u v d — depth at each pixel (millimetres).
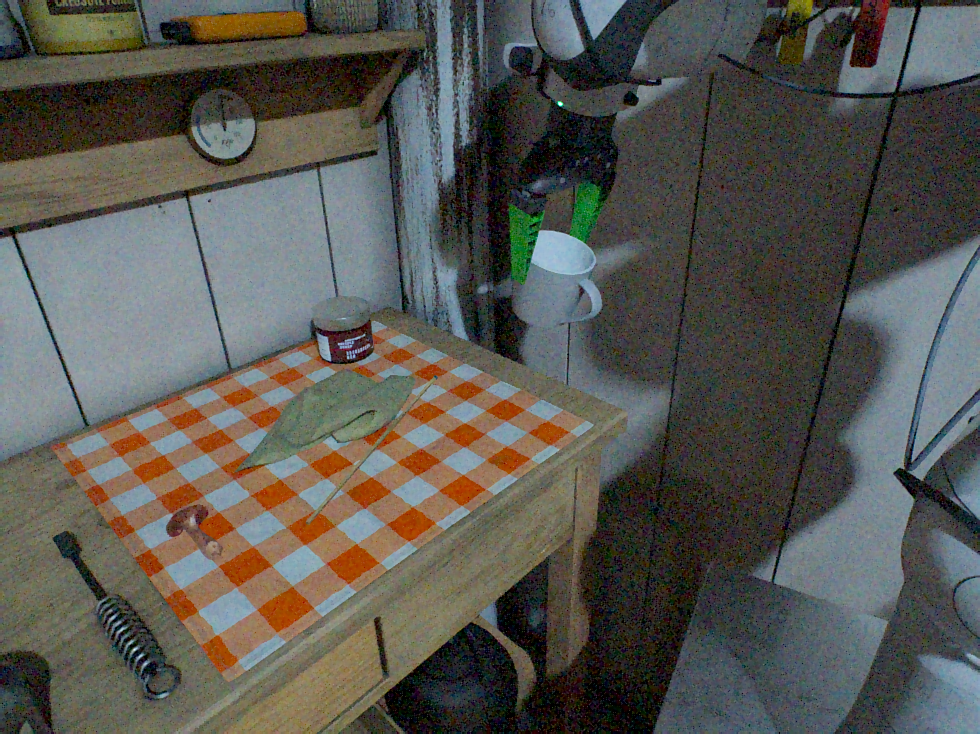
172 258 786
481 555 688
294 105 811
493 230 1023
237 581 559
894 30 578
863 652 643
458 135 876
